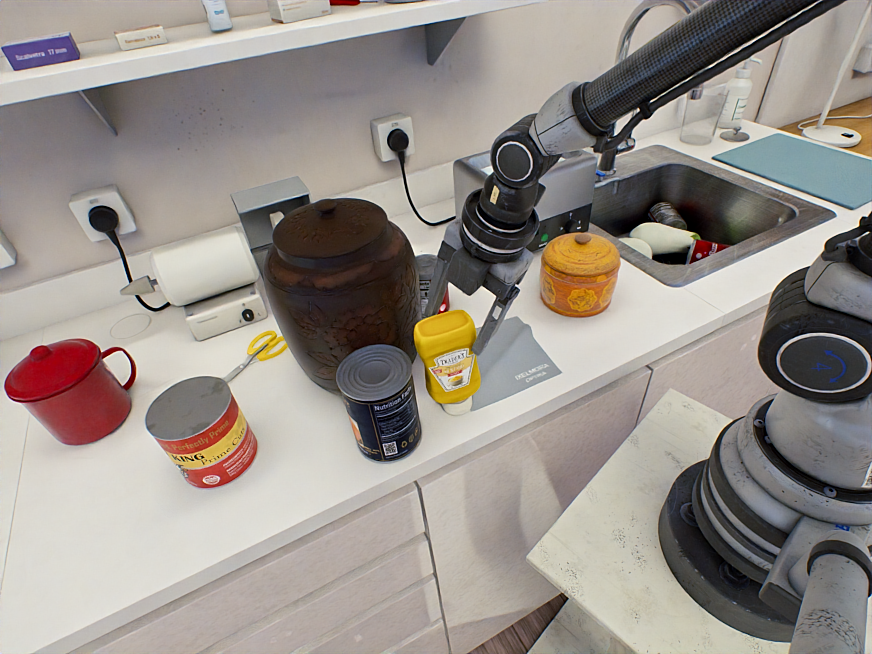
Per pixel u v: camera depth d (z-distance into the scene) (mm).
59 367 595
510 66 1007
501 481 722
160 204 850
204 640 597
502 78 1014
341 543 616
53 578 519
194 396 565
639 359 700
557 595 1212
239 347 778
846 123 1500
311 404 676
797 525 374
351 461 600
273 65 810
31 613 493
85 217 771
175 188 846
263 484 586
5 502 595
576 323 757
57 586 512
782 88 1414
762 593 352
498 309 495
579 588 505
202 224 901
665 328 733
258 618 625
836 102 1580
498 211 410
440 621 945
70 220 800
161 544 538
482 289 842
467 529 761
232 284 776
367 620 781
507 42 975
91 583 512
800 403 353
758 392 1045
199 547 532
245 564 543
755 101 1425
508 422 631
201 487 584
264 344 771
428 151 1030
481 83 999
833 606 235
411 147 962
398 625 851
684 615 478
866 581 267
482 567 879
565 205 862
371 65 881
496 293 471
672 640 463
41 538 555
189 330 821
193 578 515
